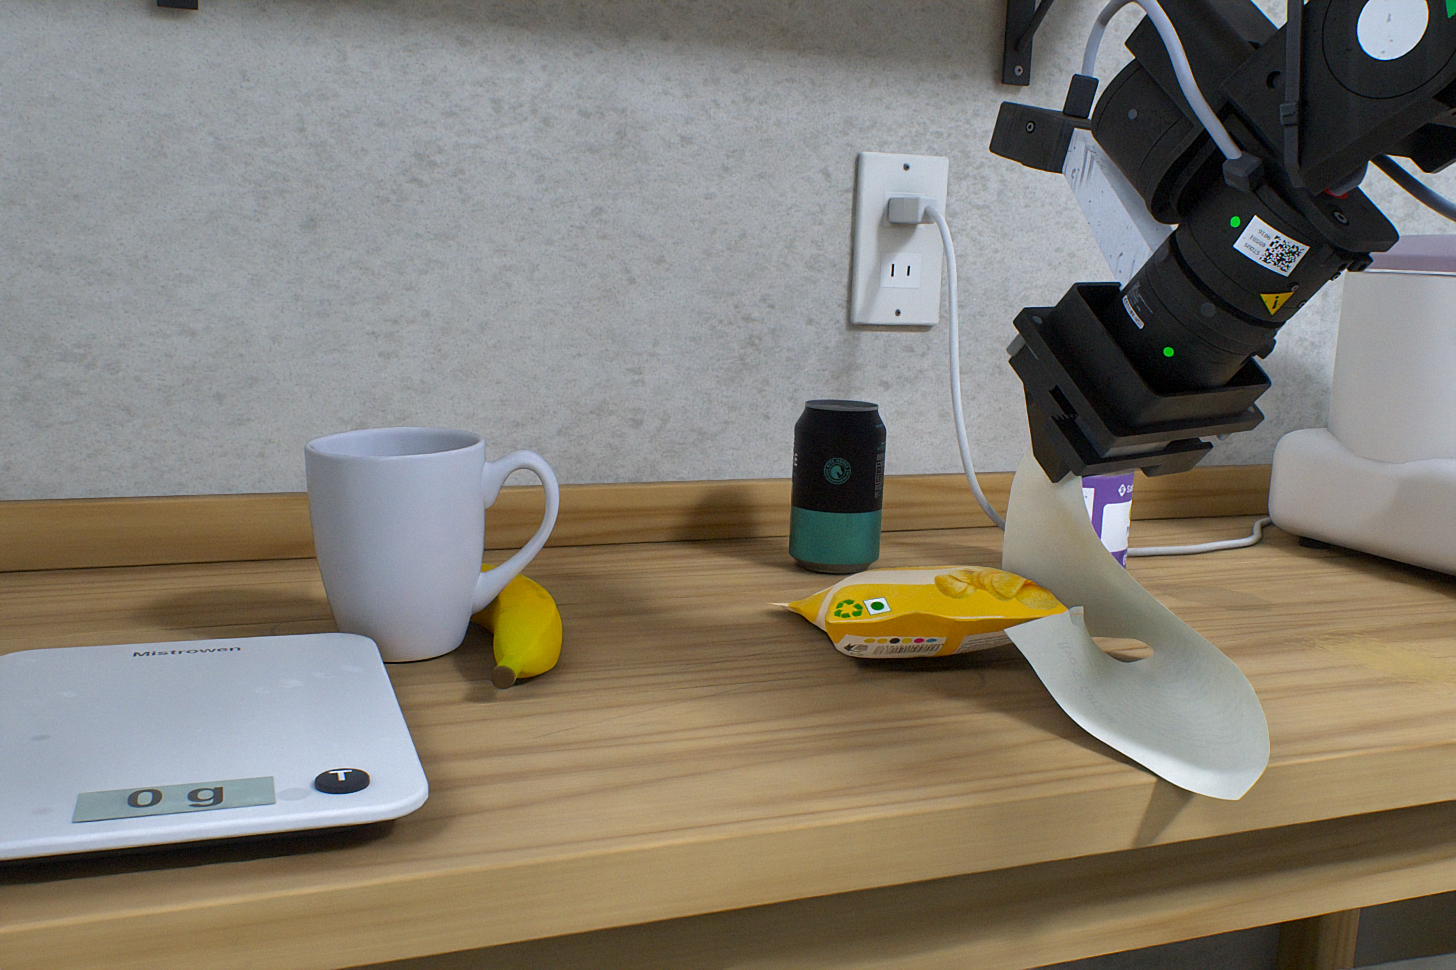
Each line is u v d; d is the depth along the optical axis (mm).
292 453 869
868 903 553
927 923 565
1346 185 513
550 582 828
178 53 806
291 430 867
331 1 831
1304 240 506
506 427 917
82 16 785
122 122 802
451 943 455
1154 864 605
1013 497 676
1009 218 1029
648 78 910
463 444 692
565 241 909
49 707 533
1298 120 476
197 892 428
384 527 632
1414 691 680
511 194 891
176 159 815
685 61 918
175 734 510
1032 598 657
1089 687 620
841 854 505
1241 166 506
